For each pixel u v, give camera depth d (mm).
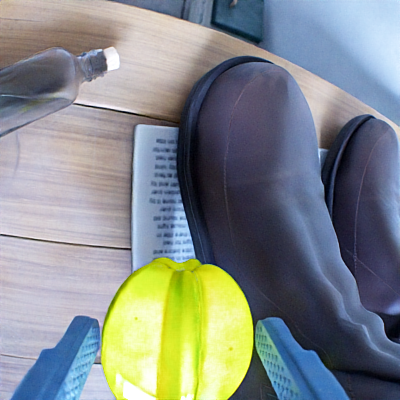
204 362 127
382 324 128
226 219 179
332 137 290
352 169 243
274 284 153
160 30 211
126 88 201
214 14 941
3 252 166
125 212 203
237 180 174
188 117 192
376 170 236
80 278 189
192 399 105
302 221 169
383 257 205
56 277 182
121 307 121
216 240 192
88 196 192
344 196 243
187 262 144
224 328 129
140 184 201
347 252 234
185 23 219
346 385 104
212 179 184
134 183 200
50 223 181
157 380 122
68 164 186
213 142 184
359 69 714
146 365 121
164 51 213
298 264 151
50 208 181
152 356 122
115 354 119
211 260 197
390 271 199
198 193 199
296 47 968
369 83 683
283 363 94
